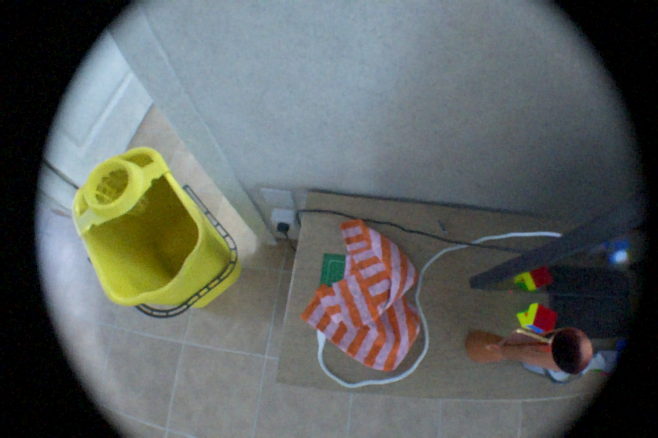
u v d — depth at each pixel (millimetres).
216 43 326
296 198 728
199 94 412
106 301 1018
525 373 508
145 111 1394
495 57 304
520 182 541
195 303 933
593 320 538
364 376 504
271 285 1075
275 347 987
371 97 391
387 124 439
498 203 633
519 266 364
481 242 617
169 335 984
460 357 521
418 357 520
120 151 1272
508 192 583
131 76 1237
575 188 530
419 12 270
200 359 958
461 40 292
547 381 501
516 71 316
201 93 410
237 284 1072
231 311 1031
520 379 503
